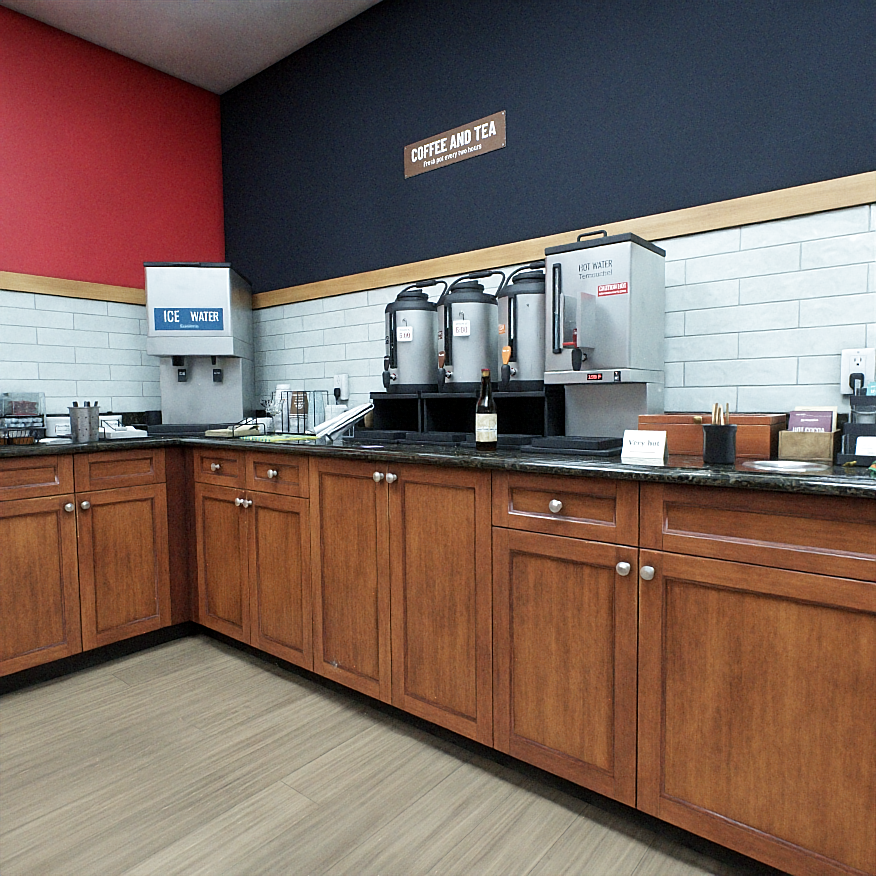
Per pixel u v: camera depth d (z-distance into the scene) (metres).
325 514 2.079
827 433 1.384
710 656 1.305
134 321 3.065
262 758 1.820
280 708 2.115
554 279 1.755
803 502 1.173
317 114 2.897
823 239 1.645
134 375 3.074
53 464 2.256
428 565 1.797
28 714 2.093
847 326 1.621
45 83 2.739
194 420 2.941
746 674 1.262
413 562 1.835
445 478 1.729
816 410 1.509
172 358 2.913
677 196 1.883
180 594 2.657
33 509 2.210
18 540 2.183
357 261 2.782
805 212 1.656
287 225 3.084
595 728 1.485
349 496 1.998
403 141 2.569
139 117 3.061
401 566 1.857
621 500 1.403
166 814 1.578
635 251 1.639
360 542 1.977
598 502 1.448
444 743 1.889
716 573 1.281
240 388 2.953
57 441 2.405
